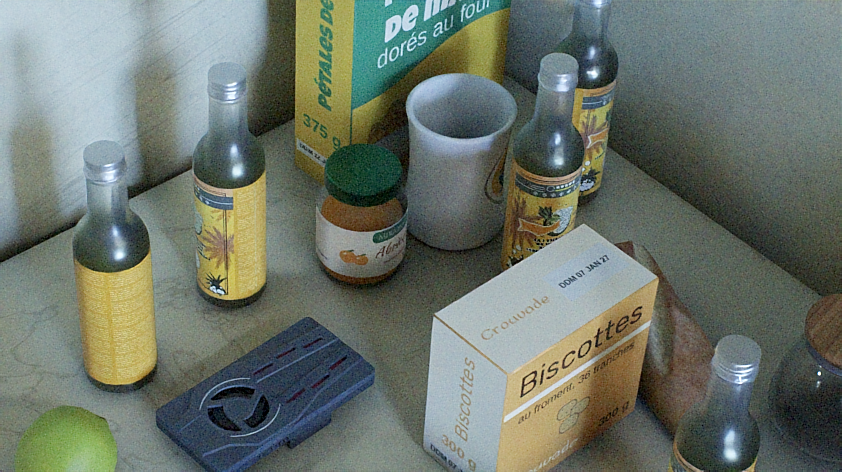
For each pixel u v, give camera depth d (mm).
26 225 1511
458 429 1310
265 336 1441
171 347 1427
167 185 1567
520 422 1280
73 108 1475
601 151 1544
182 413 1343
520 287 1294
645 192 1593
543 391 1279
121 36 1468
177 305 1461
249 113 1627
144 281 1326
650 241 1547
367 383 1385
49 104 1455
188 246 1512
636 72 1610
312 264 1504
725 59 1518
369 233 1442
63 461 1263
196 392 1358
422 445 1366
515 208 1439
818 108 1461
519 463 1314
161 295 1468
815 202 1509
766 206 1556
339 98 1499
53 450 1265
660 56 1577
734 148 1555
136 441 1355
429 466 1352
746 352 1153
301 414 1348
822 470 1369
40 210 1513
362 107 1503
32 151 1470
